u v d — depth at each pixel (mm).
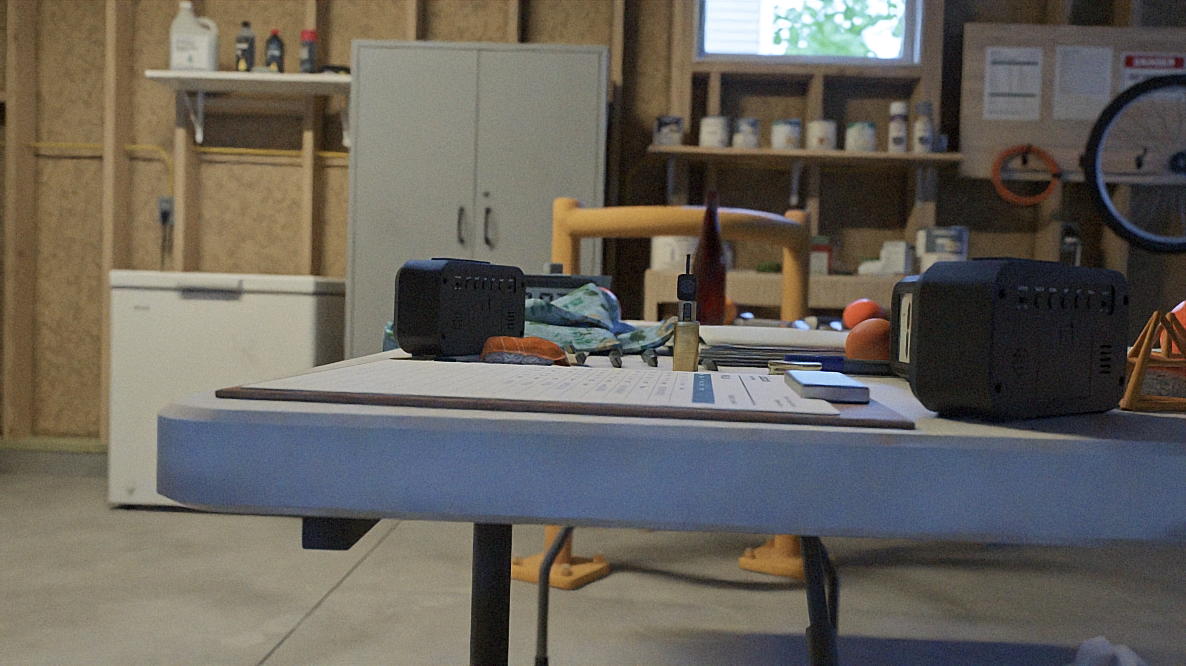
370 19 3941
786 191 3917
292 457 403
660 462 398
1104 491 394
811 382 490
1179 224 3876
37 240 4015
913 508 396
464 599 2487
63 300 4021
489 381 520
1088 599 2663
